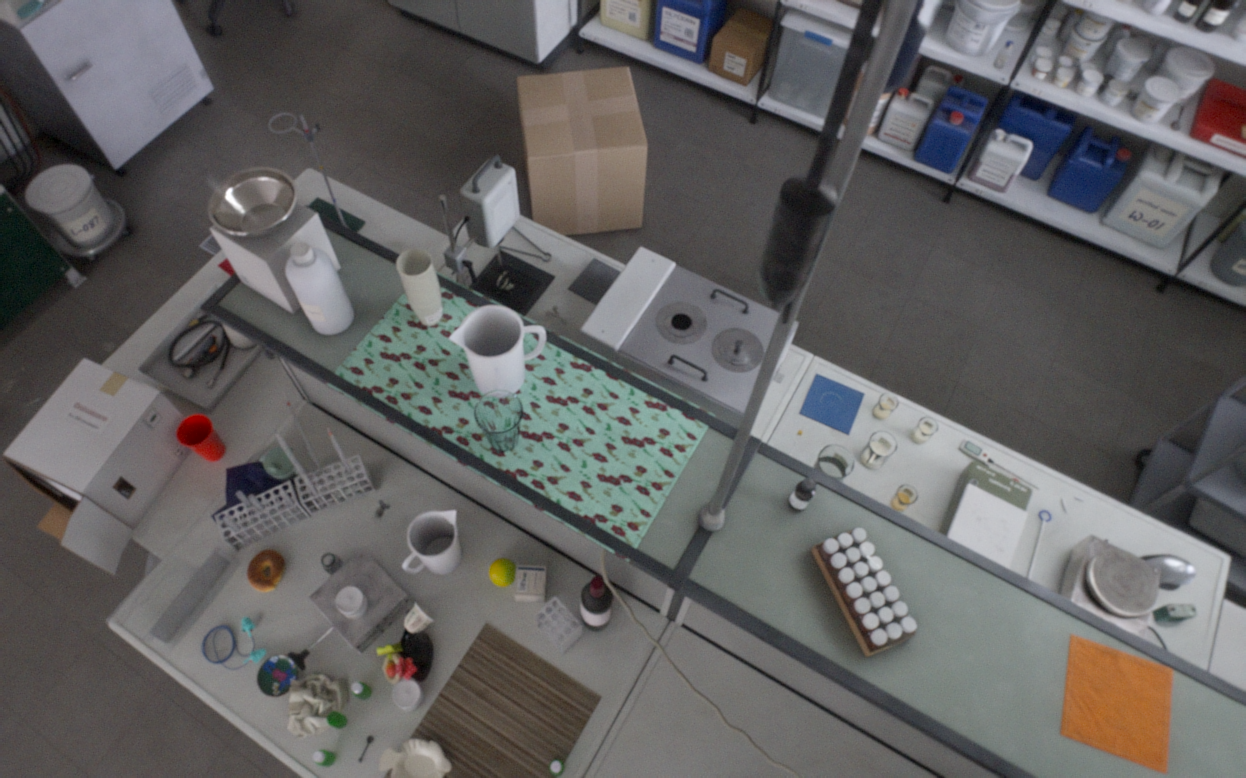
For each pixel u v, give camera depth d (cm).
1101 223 358.8
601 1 415.1
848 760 180.7
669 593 179.6
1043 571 202.5
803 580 142.0
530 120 339.2
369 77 430.4
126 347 237.2
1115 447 319.0
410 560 188.7
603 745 182.4
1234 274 335.6
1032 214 364.4
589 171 339.7
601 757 181.1
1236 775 125.3
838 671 133.8
